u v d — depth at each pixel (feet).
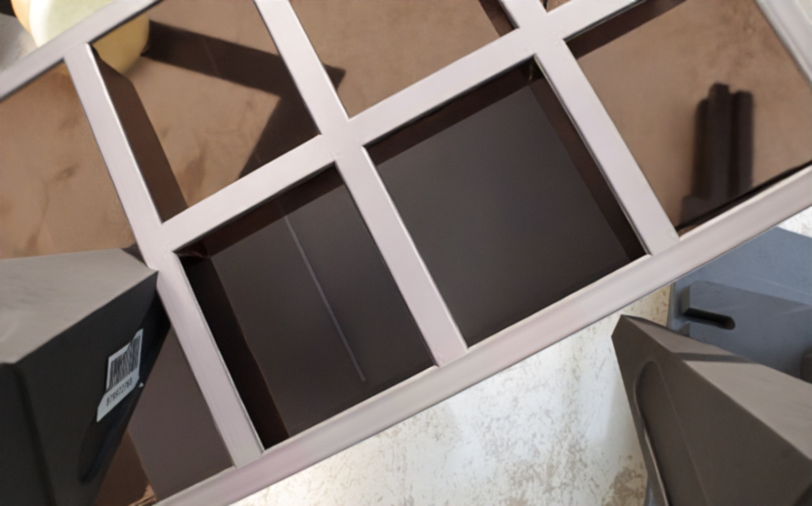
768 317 1.024
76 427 0.198
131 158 0.270
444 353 0.243
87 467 0.218
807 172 0.231
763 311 1.028
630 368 0.309
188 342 0.257
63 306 0.199
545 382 1.103
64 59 0.280
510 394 1.089
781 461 0.190
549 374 1.111
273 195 0.259
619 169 0.241
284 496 0.987
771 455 0.195
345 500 0.991
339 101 0.260
